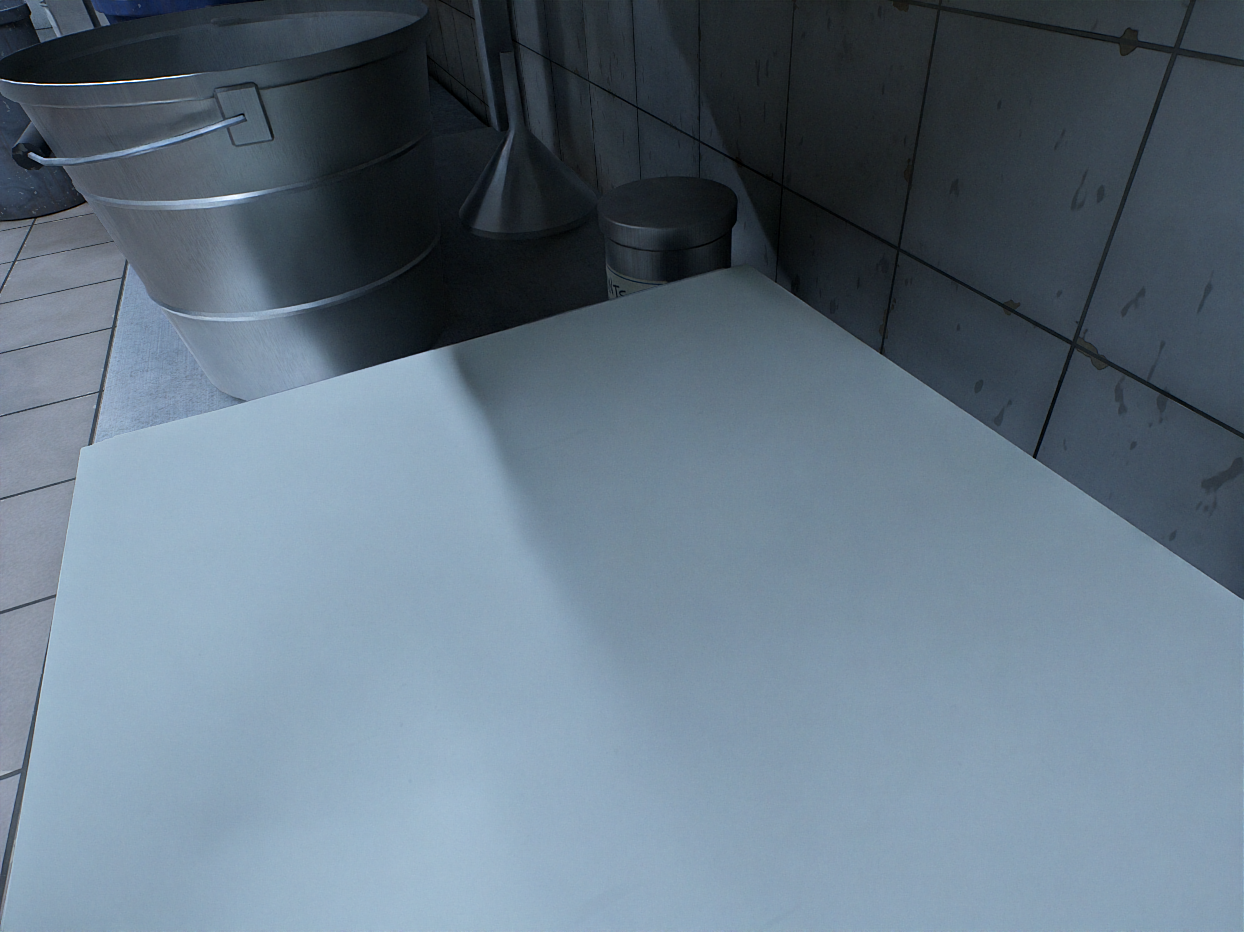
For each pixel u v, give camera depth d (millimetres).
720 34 689
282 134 471
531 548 318
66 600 313
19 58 533
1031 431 494
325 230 522
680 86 785
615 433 375
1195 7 337
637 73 867
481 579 306
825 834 220
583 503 337
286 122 468
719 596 291
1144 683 250
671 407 389
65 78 567
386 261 569
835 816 224
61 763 255
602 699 260
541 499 341
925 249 533
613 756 243
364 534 331
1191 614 270
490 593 300
